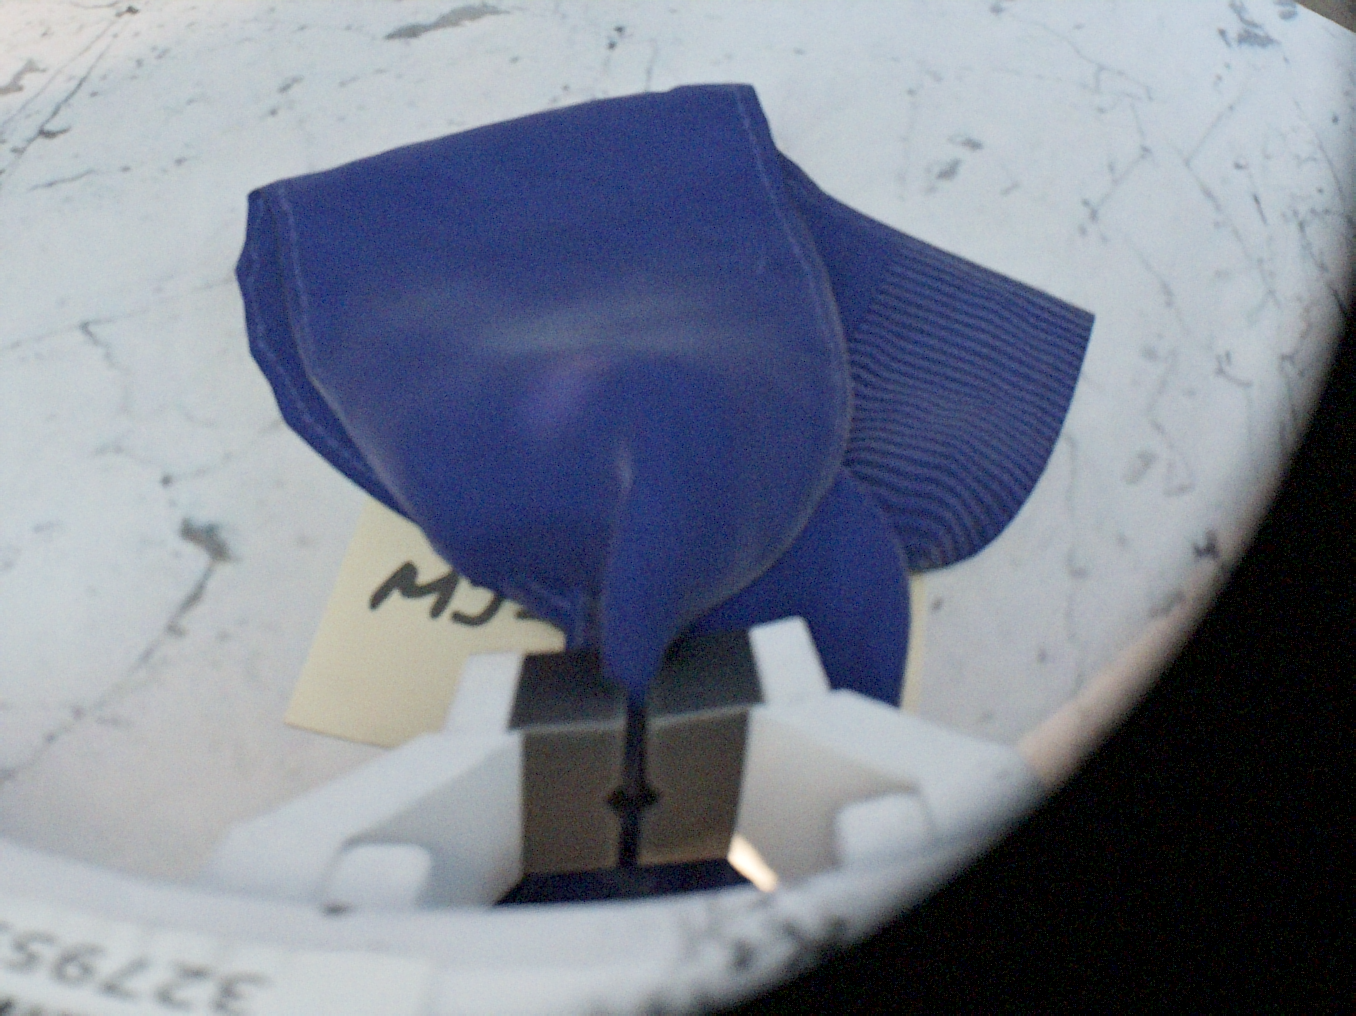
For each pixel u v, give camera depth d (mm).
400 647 92
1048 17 149
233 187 166
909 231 123
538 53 178
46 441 127
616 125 139
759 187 121
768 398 80
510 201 132
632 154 133
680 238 117
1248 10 130
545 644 88
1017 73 141
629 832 62
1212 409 77
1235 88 117
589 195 128
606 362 85
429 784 52
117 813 79
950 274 111
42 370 139
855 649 66
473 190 136
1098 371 91
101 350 140
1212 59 125
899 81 148
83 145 183
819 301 100
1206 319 88
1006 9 154
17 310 150
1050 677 62
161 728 88
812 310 98
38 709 92
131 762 85
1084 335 94
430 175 141
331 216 141
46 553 111
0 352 143
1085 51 139
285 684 92
